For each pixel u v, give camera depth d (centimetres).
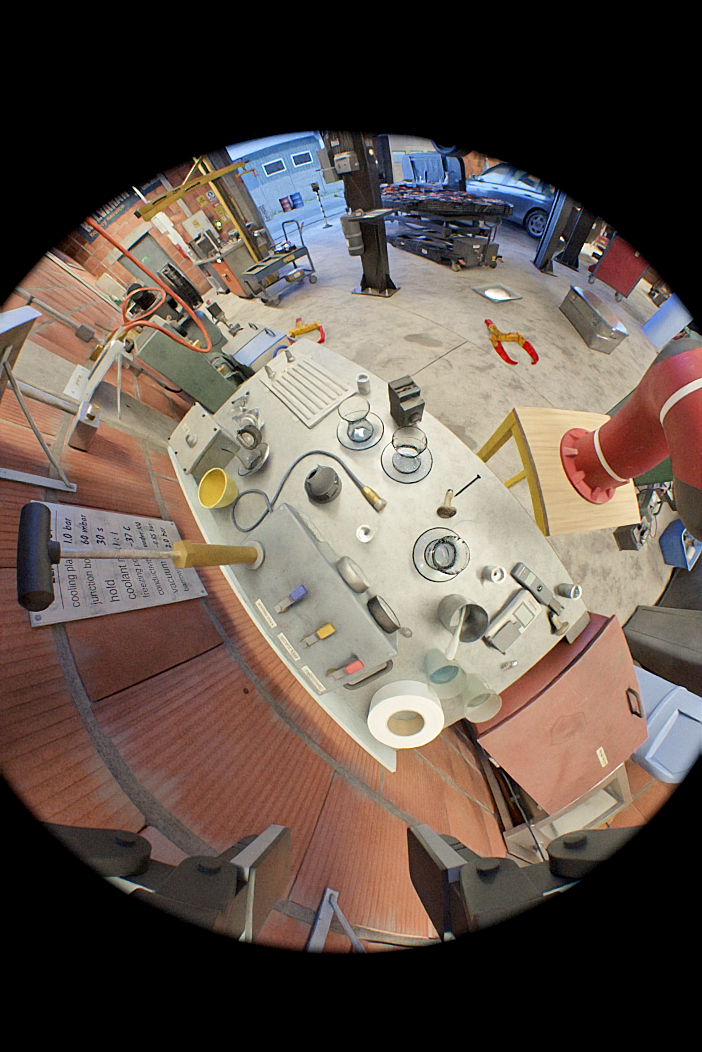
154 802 6.9
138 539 28.5
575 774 19.1
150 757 10.5
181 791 9.8
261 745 21.9
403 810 23.8
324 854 10.6
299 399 45.0
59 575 12.9
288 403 46.0
